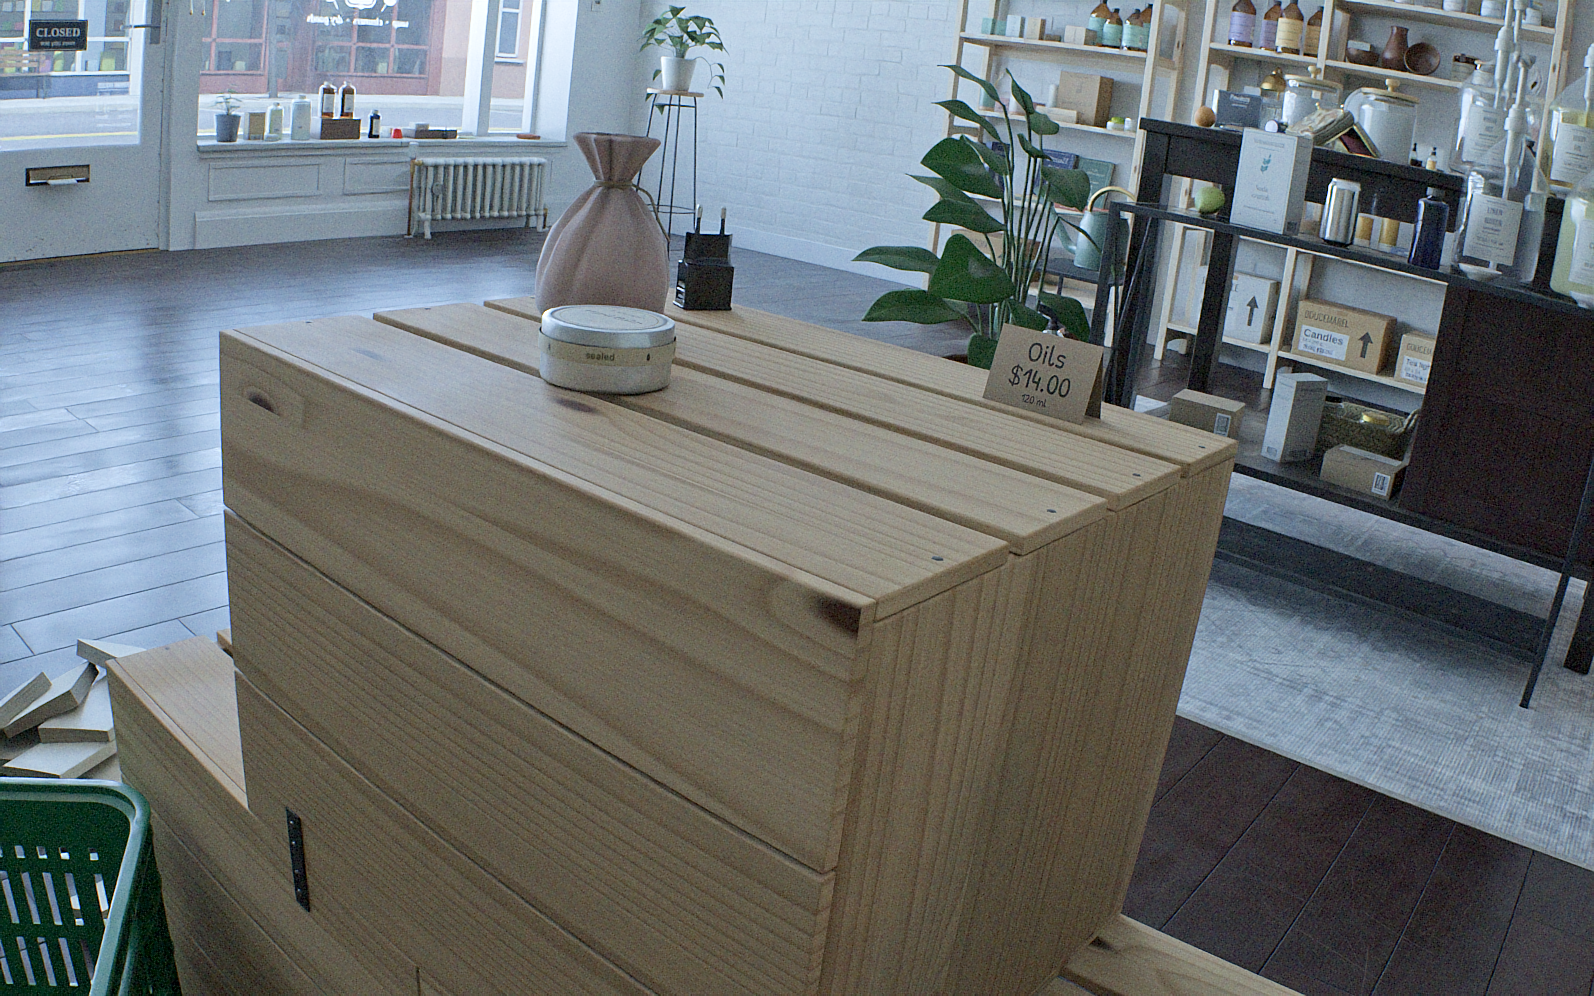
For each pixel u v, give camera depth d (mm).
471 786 568
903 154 5644
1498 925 1351
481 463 516
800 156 6018
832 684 413
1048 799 591
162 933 865
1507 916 1369
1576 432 2108
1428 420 2295
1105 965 718
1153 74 4520
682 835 476
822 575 422
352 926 690
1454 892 1422
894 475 539
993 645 487
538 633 511
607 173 716
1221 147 2437
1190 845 1510
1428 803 1635
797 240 6105
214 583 1903
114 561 1921
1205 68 4371
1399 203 2224
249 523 680
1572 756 1795
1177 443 650
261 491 656
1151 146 2527
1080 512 520
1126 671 626
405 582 571
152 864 845
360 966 697
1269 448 2607
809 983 449
